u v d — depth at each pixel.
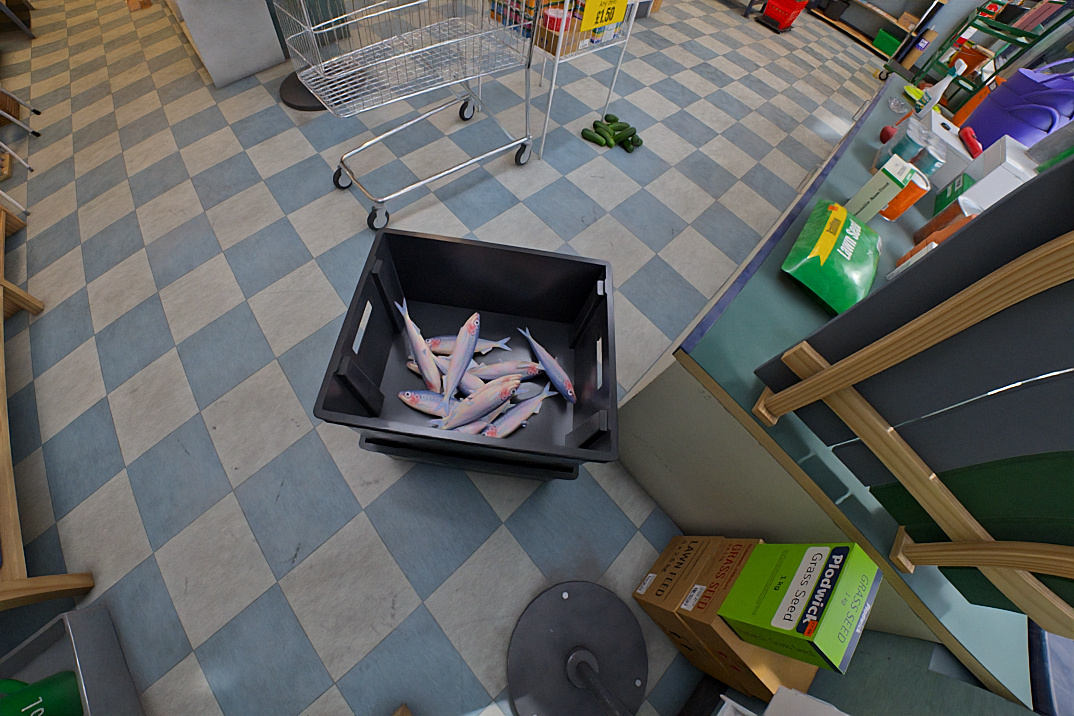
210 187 1.512
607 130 1.887
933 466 0.404
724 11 3.351
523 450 0.584
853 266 0.659
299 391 1.126
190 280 1.277
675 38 2.744
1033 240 0.236
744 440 0.623
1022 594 0.354
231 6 1.654
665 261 1.525
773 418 0.560
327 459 1.040
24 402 0.979
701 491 0.828
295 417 1.086
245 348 1.174
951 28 3.108
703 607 0.660
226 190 1.509
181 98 1.848
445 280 0.891
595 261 0.782
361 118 1.816
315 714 0.747
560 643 0.865
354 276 1.348
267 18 1.829
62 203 1.414
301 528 0.946
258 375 1.135
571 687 0.819
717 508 0.811
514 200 1.611
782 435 0.568
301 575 0.892
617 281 1.448
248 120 1.760
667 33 2.778
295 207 1.488
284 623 0.834
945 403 0.360
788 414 0.587
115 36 2.300
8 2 2.622
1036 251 0.225
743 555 0.686
